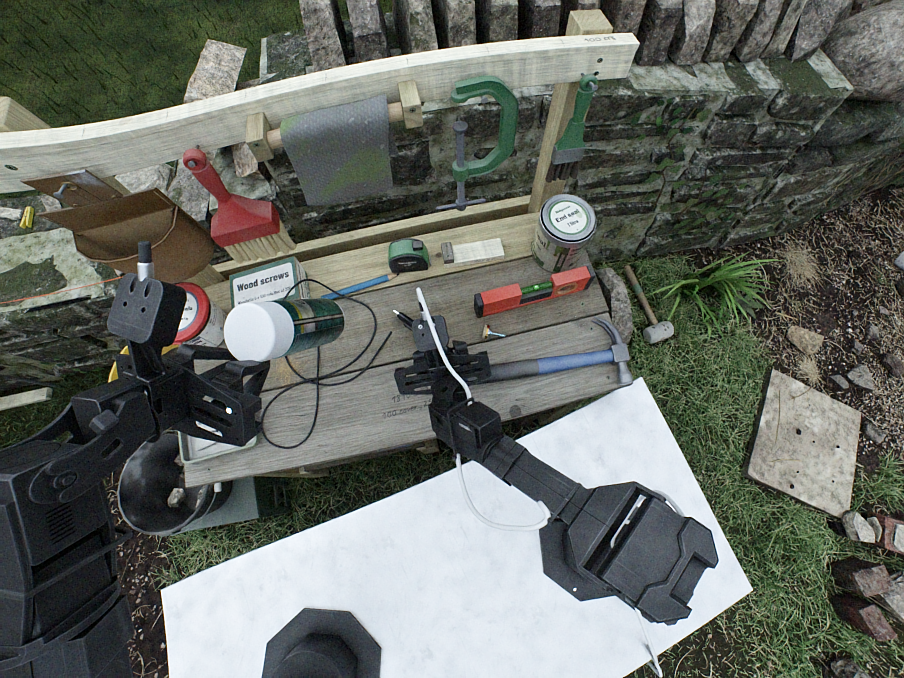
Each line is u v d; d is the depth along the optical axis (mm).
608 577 347
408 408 757
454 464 1364
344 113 475
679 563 343
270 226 610
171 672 628
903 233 1800
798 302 1626
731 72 949
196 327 686
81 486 228
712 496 1341
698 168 1205
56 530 222
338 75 471
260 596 676
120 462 250
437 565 716
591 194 1245
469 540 735
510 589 704
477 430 493
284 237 652
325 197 590
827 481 1322
